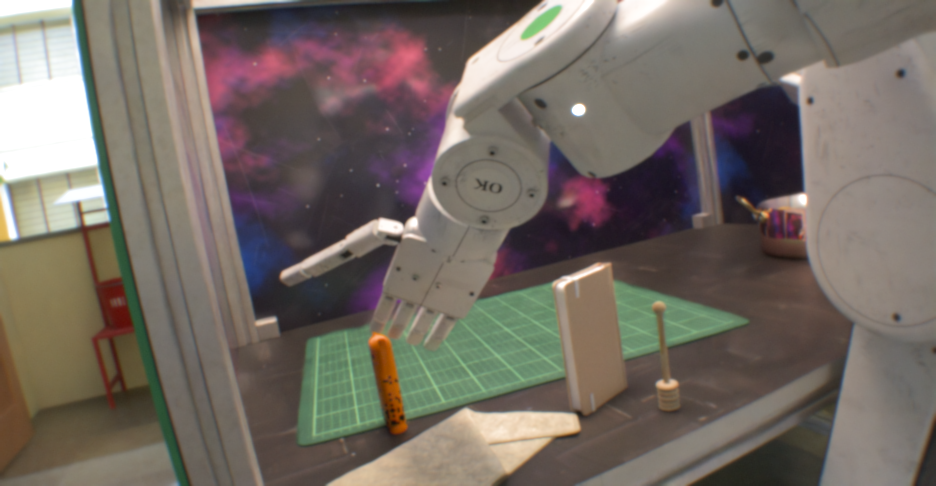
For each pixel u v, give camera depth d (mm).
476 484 433
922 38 356
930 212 358
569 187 1325
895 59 360
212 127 979
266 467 527
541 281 1147
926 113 347
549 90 294
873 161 392
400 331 531
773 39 238
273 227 1065
